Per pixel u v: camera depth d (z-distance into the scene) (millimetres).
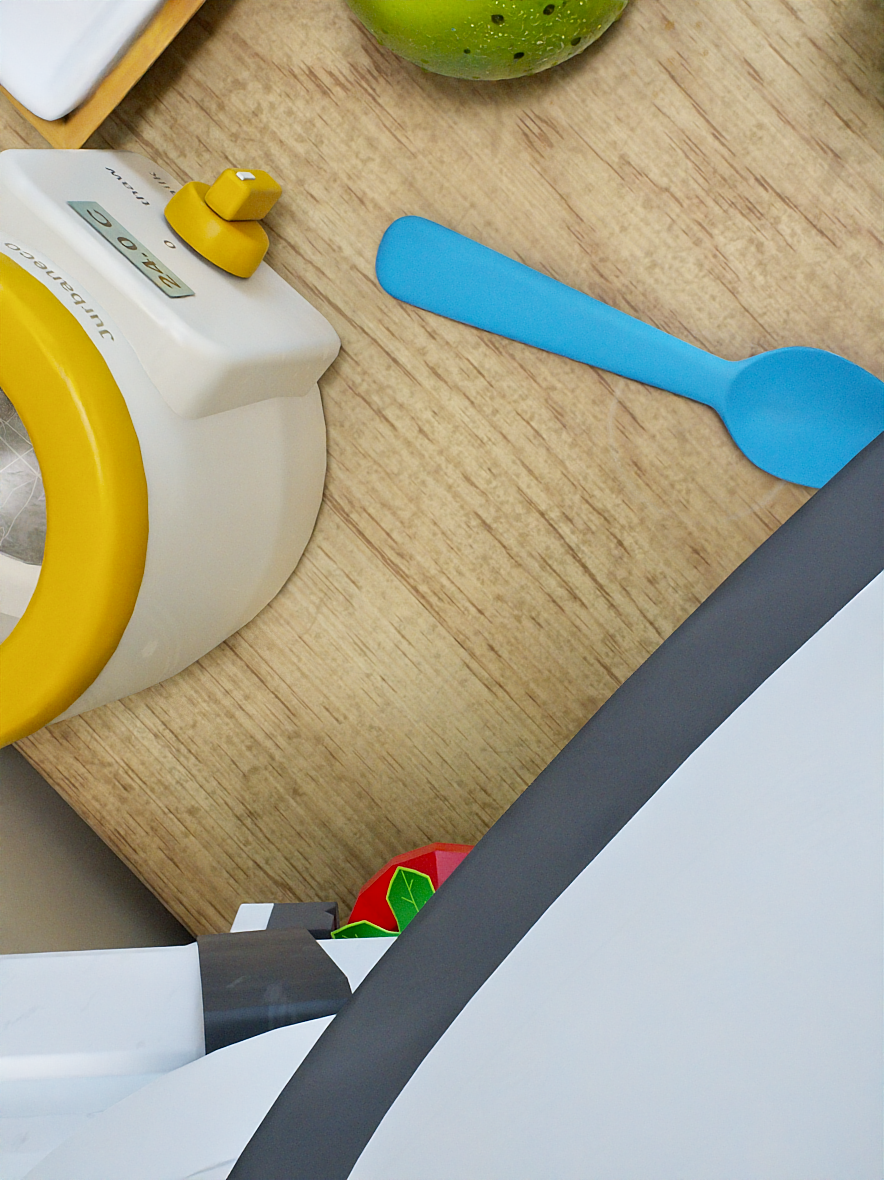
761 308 494
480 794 543
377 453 530
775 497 503
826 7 475
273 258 526
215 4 515
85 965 228
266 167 521
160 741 567
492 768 540
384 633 540
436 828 549
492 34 434
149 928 590
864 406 487
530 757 536
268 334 460
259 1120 118
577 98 495
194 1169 114
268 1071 126
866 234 483
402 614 538
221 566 462
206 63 519
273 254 526
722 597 55
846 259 486
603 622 522
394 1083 50
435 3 426
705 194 491
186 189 470
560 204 502
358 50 508
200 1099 126
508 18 430
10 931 541
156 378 427
